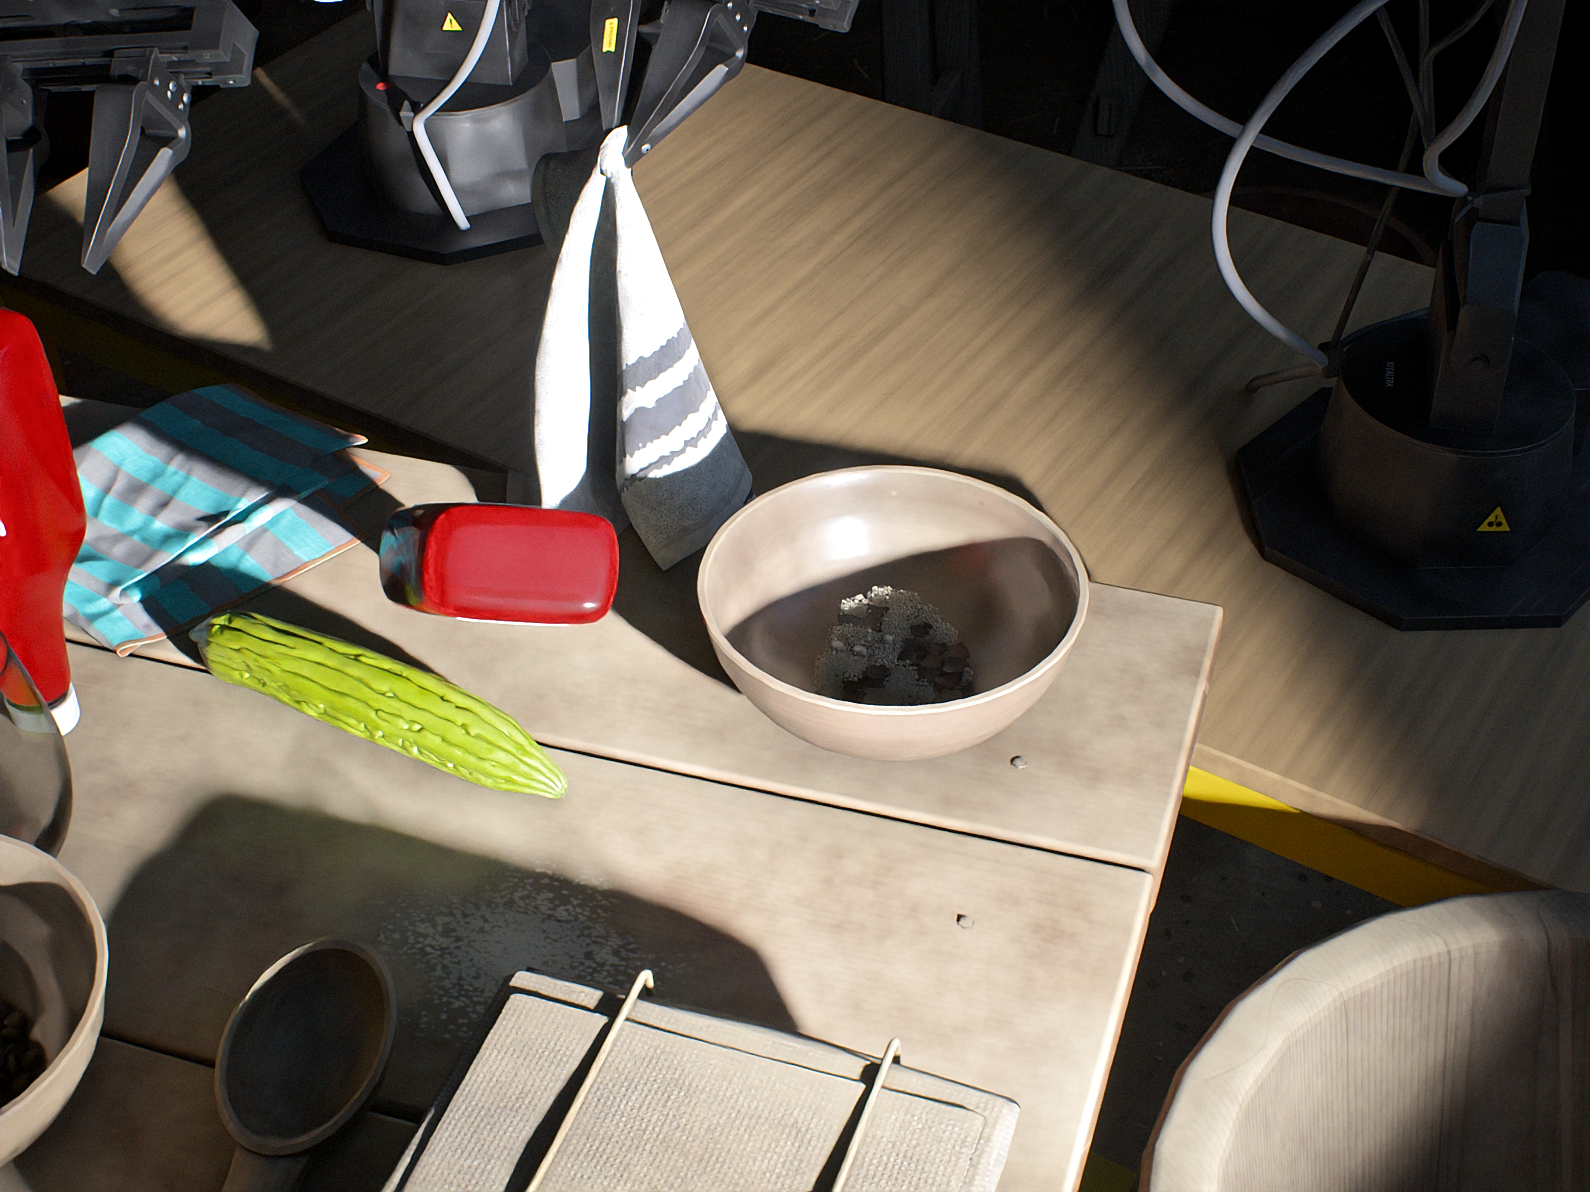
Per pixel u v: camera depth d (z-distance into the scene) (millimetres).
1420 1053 957
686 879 915
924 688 958
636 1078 748
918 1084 748
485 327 1363
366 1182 800
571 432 1051
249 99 1597
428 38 1420
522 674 1010
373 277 1408
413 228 1436
